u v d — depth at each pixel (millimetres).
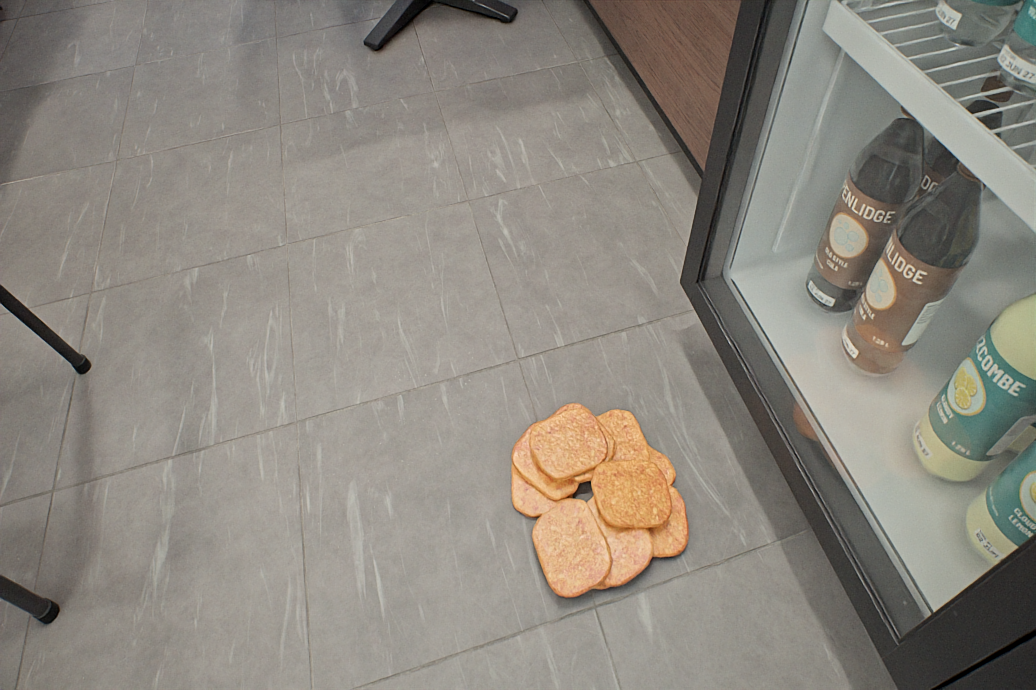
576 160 1450
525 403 1080
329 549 942
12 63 1785
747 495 972
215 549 947
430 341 1162
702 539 935
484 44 1756
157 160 1501
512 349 1147
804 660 835
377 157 1479
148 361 1155
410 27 1824
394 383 1111
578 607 884
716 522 949
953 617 612
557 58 1703
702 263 995
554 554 899
